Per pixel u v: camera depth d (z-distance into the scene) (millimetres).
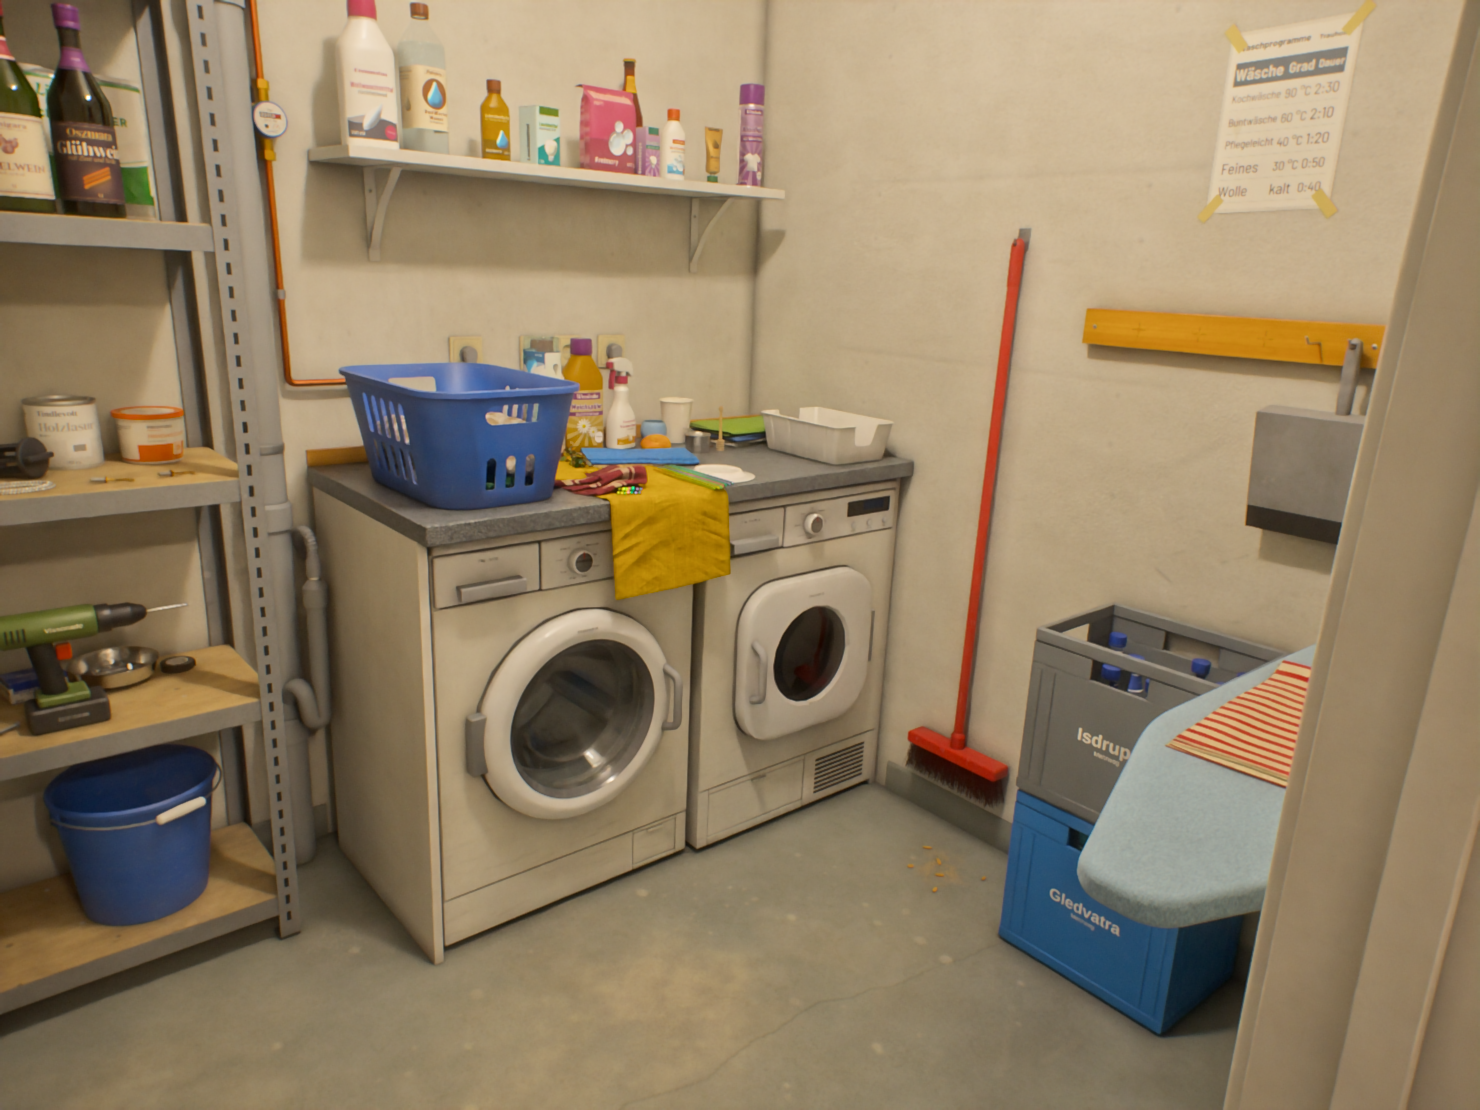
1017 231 2239
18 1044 1825
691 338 2814
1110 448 2147
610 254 2591
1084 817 1984
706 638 2297
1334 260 1783
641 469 2112
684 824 2426
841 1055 1857
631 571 2057
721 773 2433
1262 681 1347
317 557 2160
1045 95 2145
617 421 2511
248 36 1986
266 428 2080
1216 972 2047
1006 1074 1833
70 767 2031
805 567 2447
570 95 2424
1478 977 490
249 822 2327
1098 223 2096
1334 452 1755
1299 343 1815
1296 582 1906
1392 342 481
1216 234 1923
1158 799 1032
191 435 2079
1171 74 1945
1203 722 1196
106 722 1845
